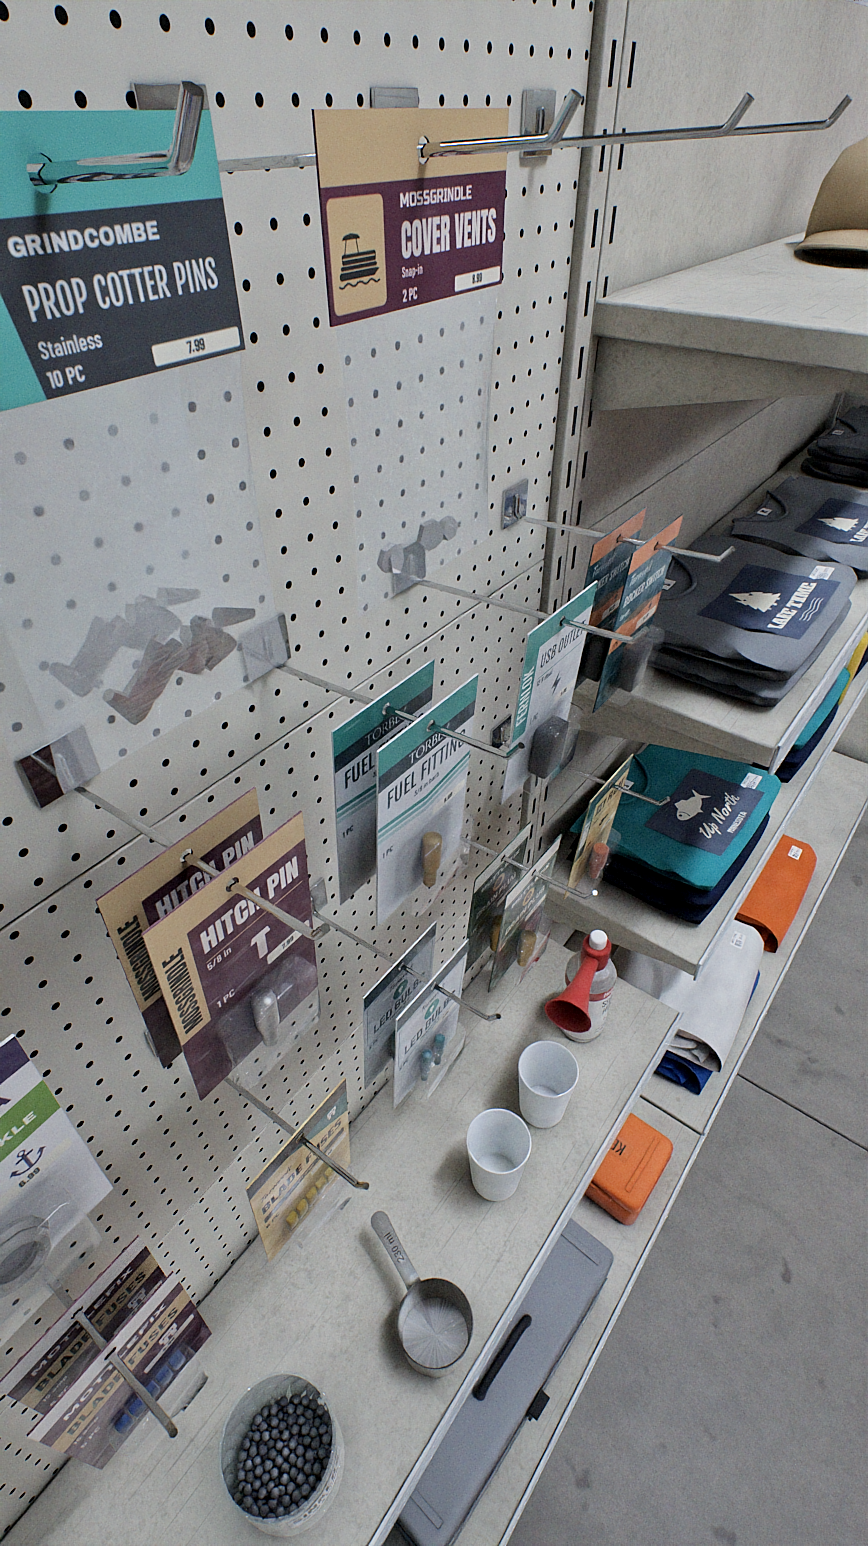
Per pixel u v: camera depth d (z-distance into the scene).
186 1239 0.775
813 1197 1.315
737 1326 1.177
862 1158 1.363
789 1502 1.028
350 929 0.796
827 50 0.886
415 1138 0.987
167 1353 0.533
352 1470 0.747
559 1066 0.996
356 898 0.780
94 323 0.221
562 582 0.853
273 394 0.456
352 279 0.288
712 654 0.857
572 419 0.730
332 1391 0.793
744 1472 1.051
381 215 0.287
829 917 1.769
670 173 0.717
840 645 0.960
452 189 0.311
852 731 1.957
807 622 0.875
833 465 1.360
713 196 0.803
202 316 0.246
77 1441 0.476
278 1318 0.841
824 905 1.795
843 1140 1.387
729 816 1.142
